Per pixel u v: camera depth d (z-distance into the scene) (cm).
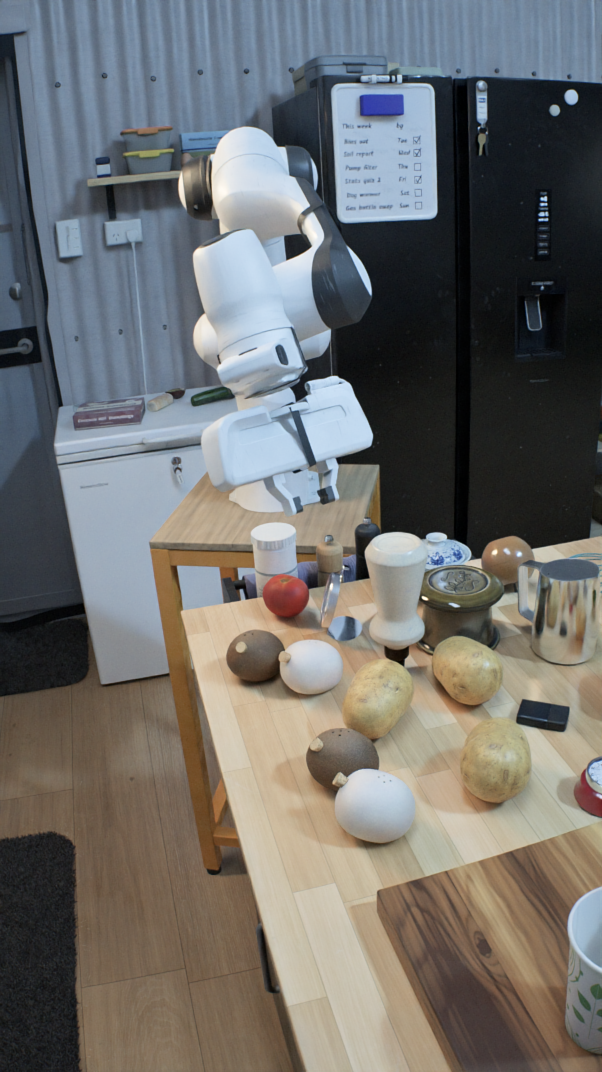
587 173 217.2
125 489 234.6
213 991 154.8
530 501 256.7
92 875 185.6
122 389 275.8
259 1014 149.3
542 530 262.5
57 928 168.9
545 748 85.0
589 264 228.9
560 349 239.8
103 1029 146.5
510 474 250.8
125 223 250.8
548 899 62.8
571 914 48.7
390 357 225.5
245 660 97.3
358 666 102.2
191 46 235.6
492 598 99.7
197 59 237.1
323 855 73.3
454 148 211.0
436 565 111.6
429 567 111.9
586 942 51.7
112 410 234.7
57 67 227.6
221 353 86.6
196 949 164.9
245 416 83.1
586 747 84.5
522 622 109.3
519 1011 53.4
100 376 272.4
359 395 227.8
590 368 243.0
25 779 218.8
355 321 93.3
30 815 205.3
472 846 73.0
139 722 241.9
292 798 80.8
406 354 226.3
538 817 75.6
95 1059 140.1
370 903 67.7
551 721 87.3
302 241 236.8
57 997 152.0
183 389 258.4
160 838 196.8
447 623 101.4
